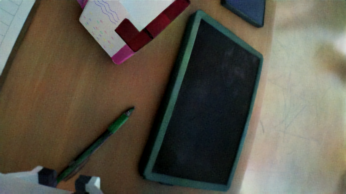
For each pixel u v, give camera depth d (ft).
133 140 1.084
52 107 0.938
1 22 0.886
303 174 6.141
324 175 6.955
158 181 1.046
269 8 1.811
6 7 0.906
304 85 6.656
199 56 1.311
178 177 1.109
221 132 1.299
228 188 1.248
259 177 5.062
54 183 0.584
